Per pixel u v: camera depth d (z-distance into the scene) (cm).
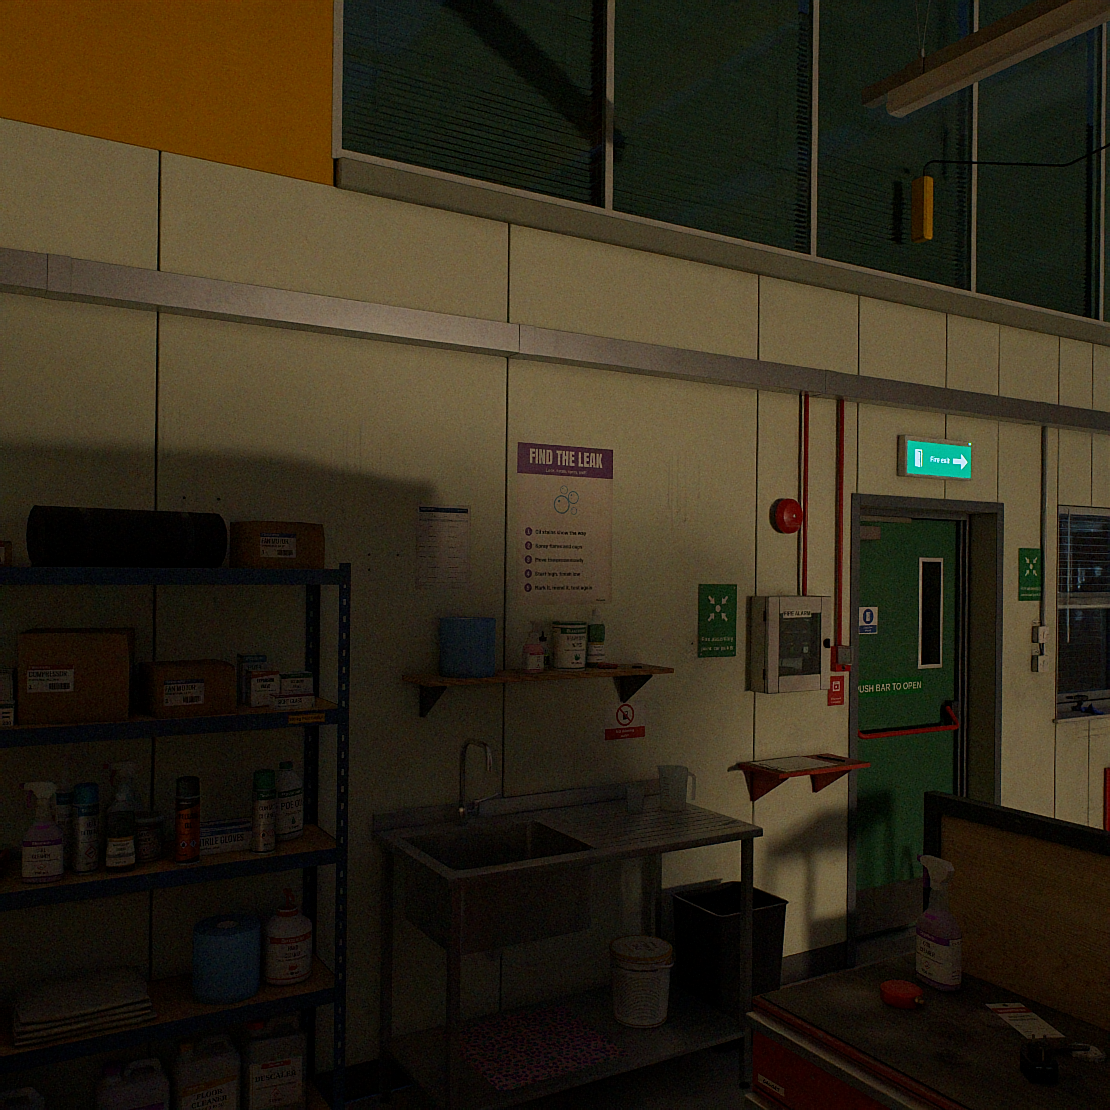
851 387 443.6
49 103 291.9
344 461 337.2
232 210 318.3
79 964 297.0
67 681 270.8
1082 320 545.9
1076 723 545.5
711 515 417.0
